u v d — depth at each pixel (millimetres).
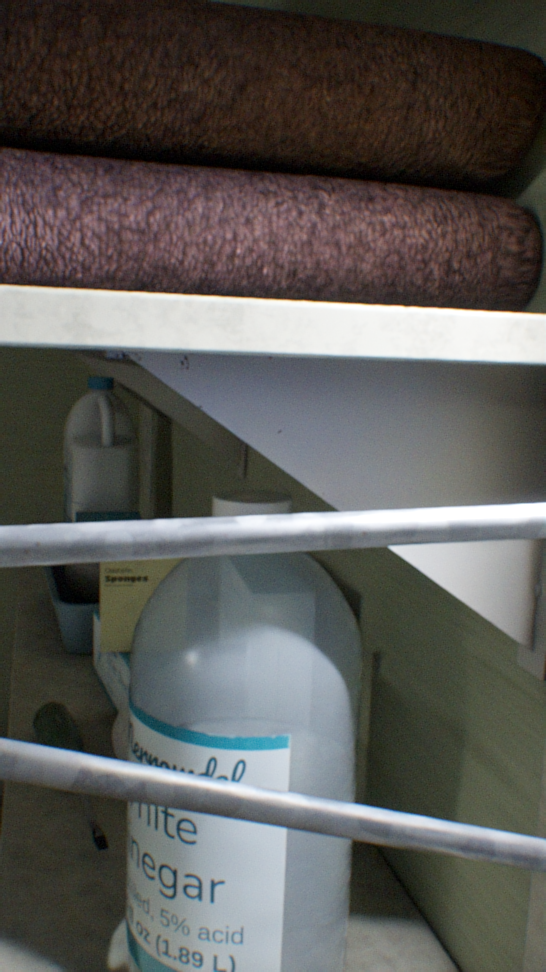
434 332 311
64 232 330
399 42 352
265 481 868
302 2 737
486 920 445
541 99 369
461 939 471
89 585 1062
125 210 335
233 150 358
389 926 502
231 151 359
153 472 1699
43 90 319
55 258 335
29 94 320
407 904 522
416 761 526
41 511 1909
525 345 321
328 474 351
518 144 374
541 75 370
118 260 341
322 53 340
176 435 1417
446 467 365
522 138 373
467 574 376
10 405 1853
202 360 319
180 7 329
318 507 705
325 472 350
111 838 579
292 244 355
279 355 298
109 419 1352
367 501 357
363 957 475
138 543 208
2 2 307
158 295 283
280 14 343
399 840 243
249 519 218
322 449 348
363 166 378
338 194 363
